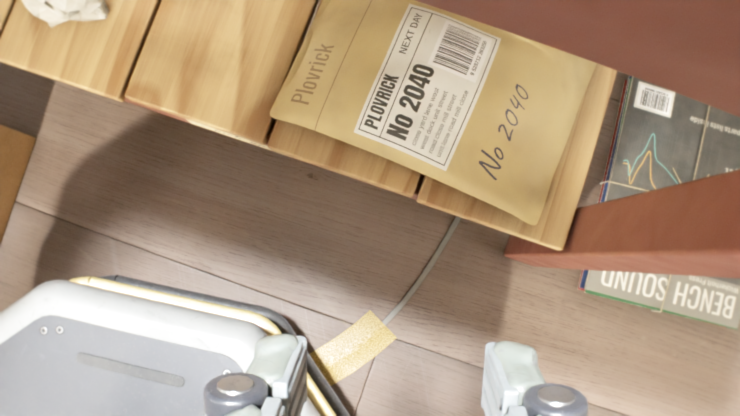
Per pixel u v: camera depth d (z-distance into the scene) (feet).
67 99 2.926
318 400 2.239
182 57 1.961
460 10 0.570
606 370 2.806
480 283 2.842
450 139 1.841
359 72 1.859
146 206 2.883
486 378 0.597
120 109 2.920
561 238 1.906
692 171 2.777
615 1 0.456
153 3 1.976
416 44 1.837
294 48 1.959
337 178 2.885
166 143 2.905
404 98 1.823
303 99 1.896
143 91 1.954
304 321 2.836
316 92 1.887
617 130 2.829
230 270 2.857
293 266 2.856
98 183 2.894
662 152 2.785
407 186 1.923
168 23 1.970
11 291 2.857
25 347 1.991
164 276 2.857
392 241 2.860
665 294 2.728
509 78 1.824
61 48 1.968
